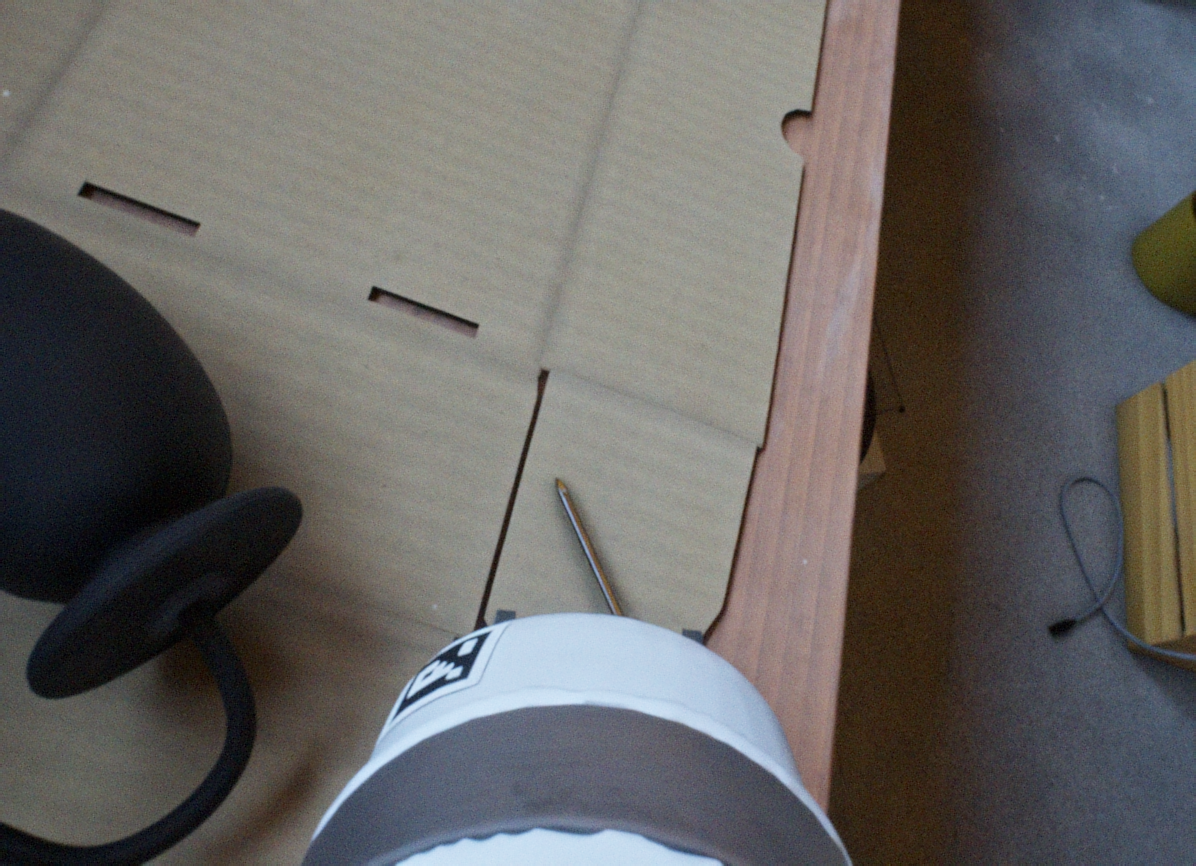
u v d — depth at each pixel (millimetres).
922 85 1656
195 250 239
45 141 240
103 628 157
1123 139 1750
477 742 94
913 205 1532
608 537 239
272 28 273
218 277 238
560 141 285
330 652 210
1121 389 1496
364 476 228
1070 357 1493
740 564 249
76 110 245
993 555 1304
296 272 244
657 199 286
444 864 76
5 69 245
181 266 236
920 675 1201
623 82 302
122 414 162
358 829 89
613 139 291
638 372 260
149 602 164
